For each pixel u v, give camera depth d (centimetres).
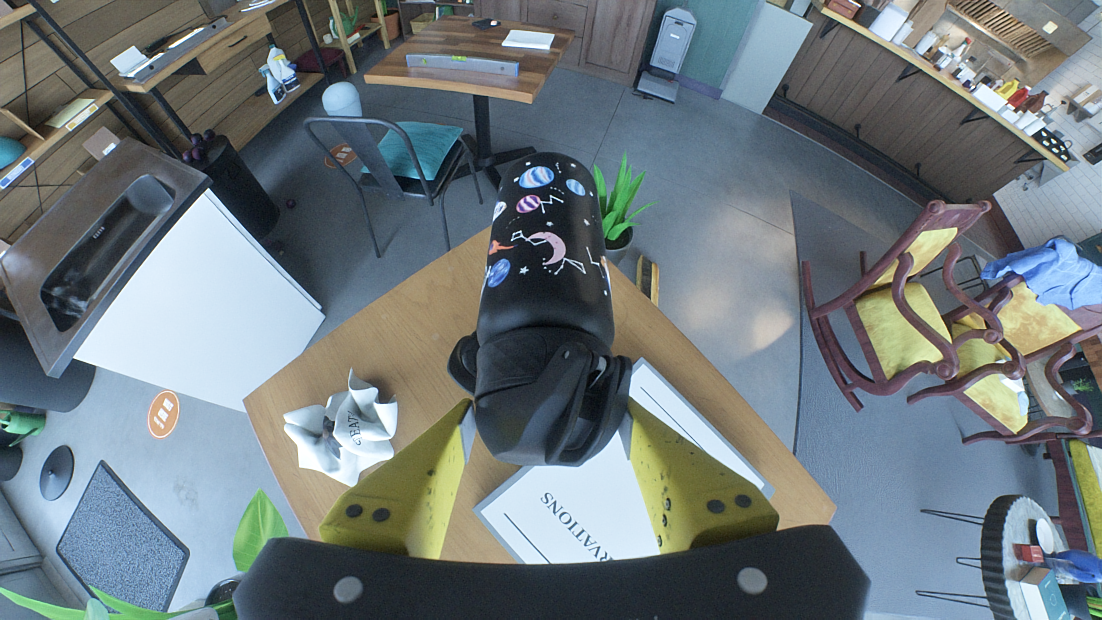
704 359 49.1
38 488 85.1
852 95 209.1
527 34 128.0
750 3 173.4
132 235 71.5
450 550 36.1
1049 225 186.5
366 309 49.4
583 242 17.0
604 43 216.3
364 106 216.8
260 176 183.4
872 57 176.1
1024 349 104.4
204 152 112.1
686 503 7.3
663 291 160.9
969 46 226.2
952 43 239.4
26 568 65.4
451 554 35.8
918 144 205.2
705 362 48.9
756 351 149.9
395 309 49.7
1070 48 149.4
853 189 220.7
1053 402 100.1
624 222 137.2
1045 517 67.3
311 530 35.0
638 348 49.3
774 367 146.7
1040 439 106.3
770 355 149.3
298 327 127.9
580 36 216.8
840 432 131.3
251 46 171.2
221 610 57.7
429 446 10.5
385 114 211.9
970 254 210.2
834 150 244.7
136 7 96.0
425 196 120.8
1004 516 69.3
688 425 41.2
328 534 6.6
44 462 90.2
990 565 64.8
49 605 26.8
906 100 184.9
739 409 45.8
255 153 194.0
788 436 131.8
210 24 112.3
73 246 55.7
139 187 68.9
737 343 151.2
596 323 15.1
